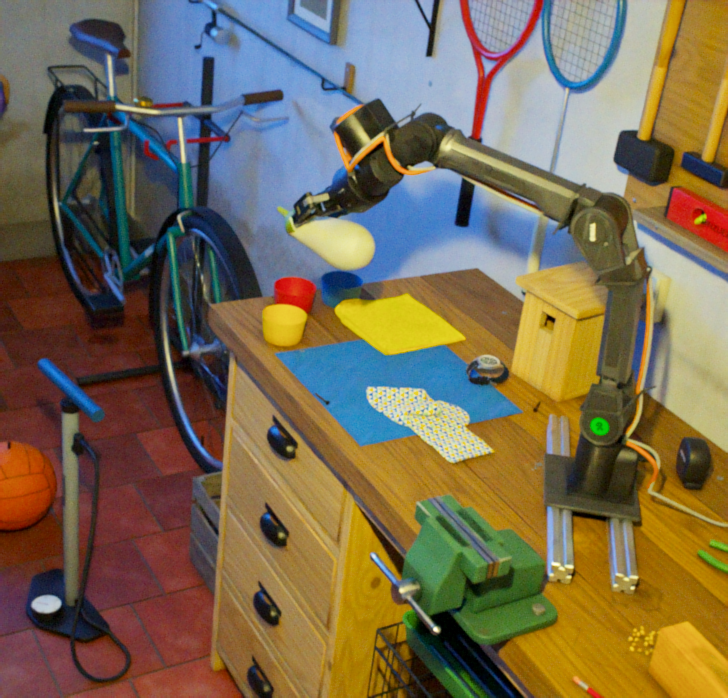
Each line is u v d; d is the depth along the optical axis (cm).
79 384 364.7
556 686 147.6
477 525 153.5
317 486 206.2
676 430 205.0
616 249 160.2
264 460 224.5
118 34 349.8
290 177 330.0
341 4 291.7
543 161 233.4
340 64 296.1
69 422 255.1
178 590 289.8
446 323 229.0
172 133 401.0
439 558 150.6
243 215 361.2
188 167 309.4
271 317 220.0
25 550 296.5
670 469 193.9
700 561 173.2
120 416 353.9
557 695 147.5
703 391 205.9
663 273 208.9
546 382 210.0
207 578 291.2
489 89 239.7
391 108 278.6
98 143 362.5
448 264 268.1
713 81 190.5
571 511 175.4
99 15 411.5
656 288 206.7
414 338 222.7
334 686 215.1
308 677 221.9
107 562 295.9
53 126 404.5
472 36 240.2
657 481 190.4
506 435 197.5
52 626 272.2
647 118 198.2
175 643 273.8
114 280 358.9
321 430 193.4
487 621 154.6
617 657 153.4
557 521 172.7
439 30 257.3
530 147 236.4
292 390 202.7
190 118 385.6
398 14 270.2
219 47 357.7
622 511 175.6
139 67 418.5
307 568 214.9
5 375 366.9
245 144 352.2
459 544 149.6
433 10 255.9
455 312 235.5
